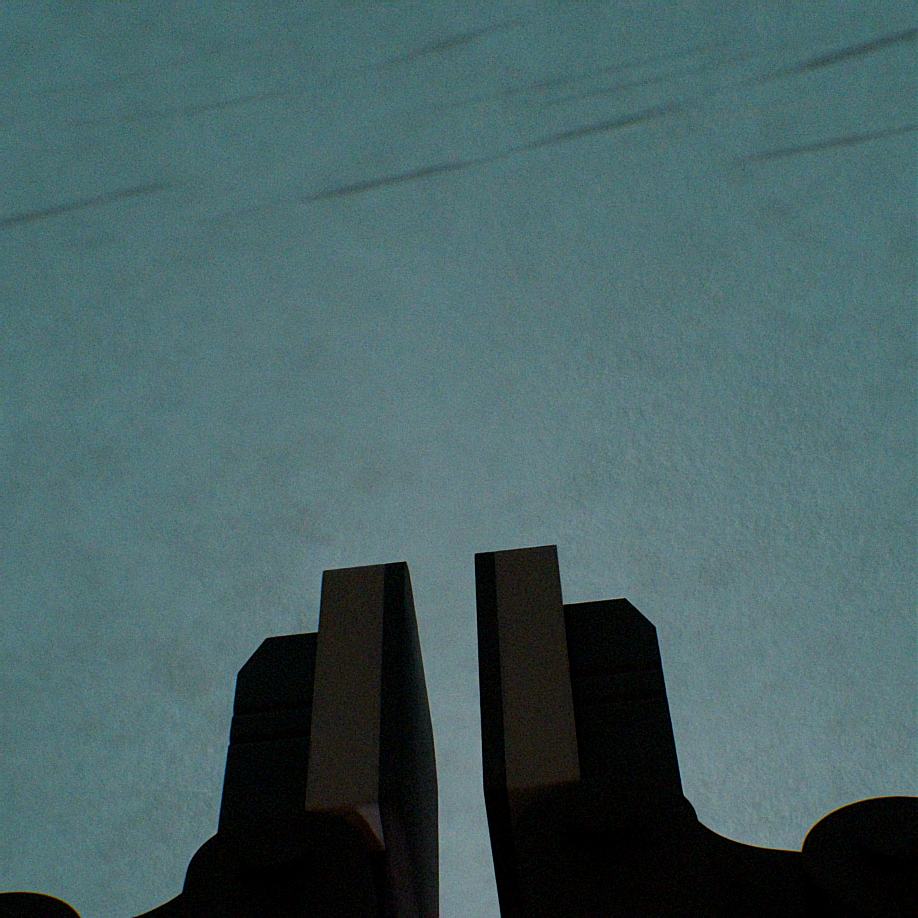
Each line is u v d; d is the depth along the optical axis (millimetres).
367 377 373
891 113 372
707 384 385
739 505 396
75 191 351
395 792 171
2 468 367
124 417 367
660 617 402
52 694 385
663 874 157
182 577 381
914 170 377
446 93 356
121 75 345
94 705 387
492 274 370
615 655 191
